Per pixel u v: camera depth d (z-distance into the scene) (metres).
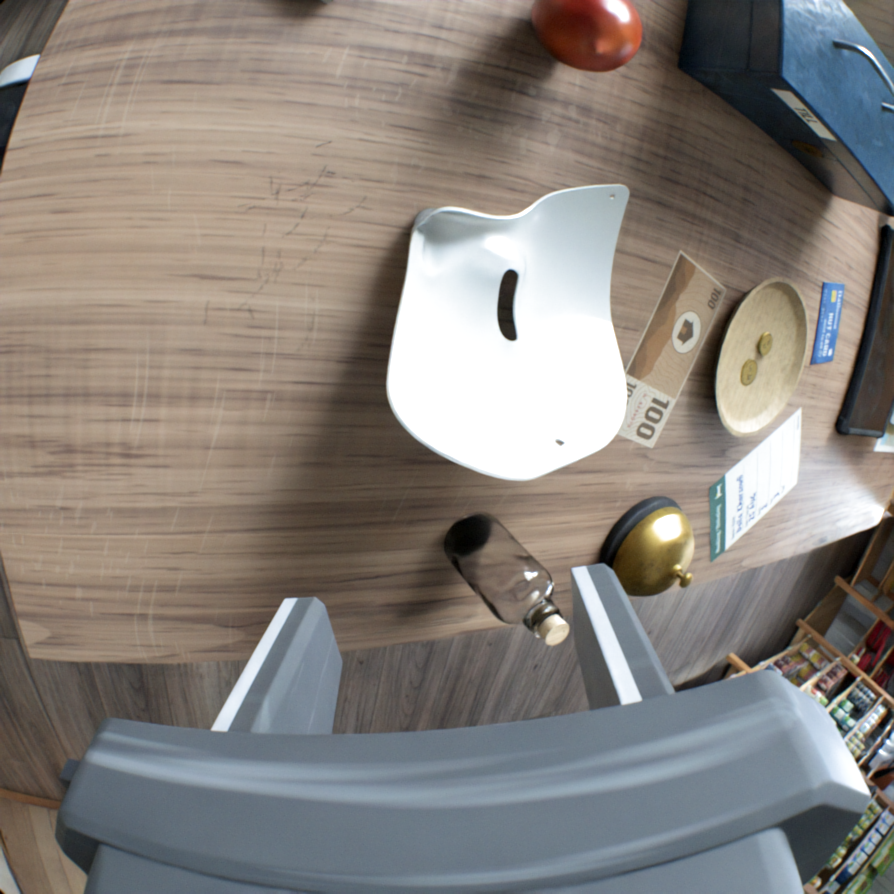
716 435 0.472
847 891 1.131
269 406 0.295
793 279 0.443
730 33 0.256
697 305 0.398
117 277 0.231
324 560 0.350
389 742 0.064
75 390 0.241
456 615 0.420
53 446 0.245
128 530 0.284
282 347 0.285
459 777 0.057
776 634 3.153
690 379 0.427
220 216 0.242
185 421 0.277
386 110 0.253
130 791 0.053
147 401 0.263
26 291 0.208
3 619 1.043
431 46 0.244
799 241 0.428
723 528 0.542
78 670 1.202
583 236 0.327
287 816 0.052
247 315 0.270
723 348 0.407
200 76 0.204
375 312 0.299
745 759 0.050
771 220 0.401
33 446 0.239
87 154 0.195
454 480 0.367
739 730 0.055
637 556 0.437
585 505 0.430
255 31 0.204
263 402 0.292
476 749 0.061
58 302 0.220
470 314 0.301
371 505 0.348
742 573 2.463
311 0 0.206
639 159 0.325
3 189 0.177
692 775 0.051
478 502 0.383
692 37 0.285
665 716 0.060
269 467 0.309
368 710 1.718
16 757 1.180
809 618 3.270
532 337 0.328
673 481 0.469
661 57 0.297
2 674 1.082
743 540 0.577
